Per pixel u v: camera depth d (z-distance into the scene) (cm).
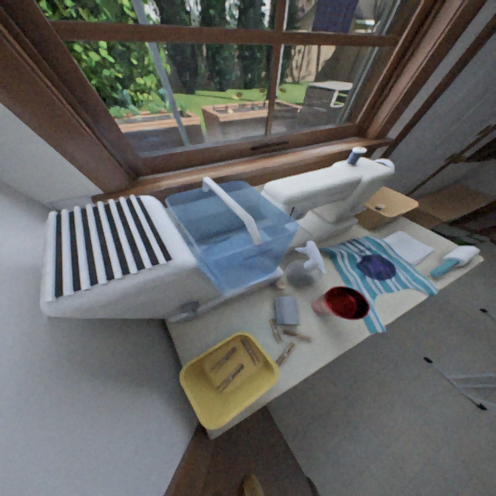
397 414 91.9
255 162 42.1
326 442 85.0
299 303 44.0
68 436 14.8
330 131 48.6
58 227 18.6
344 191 38.3
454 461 81.7
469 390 98.7
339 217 50.3
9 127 21.0
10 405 13.0
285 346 37.7
